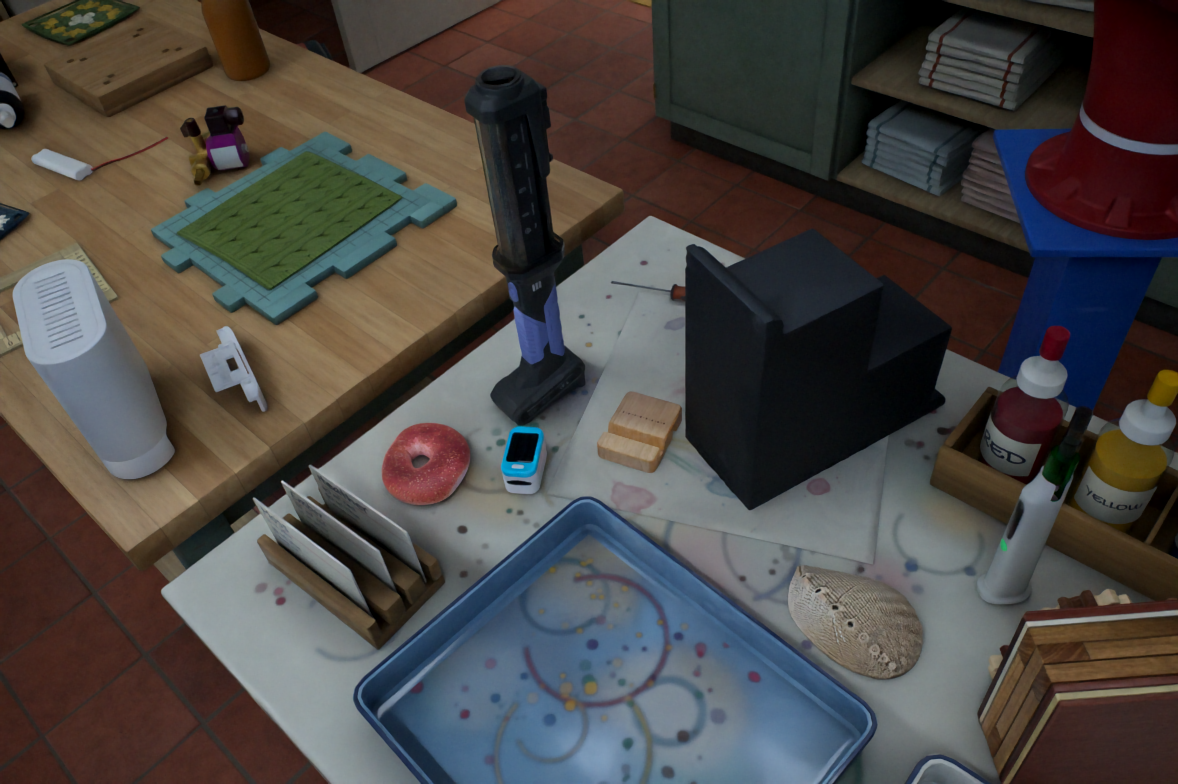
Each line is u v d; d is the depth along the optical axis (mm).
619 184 2658
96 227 1228
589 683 743
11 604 1854
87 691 1706
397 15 3244
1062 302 1146
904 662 721
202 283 1124
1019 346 1276
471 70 3203
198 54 1492
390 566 799
